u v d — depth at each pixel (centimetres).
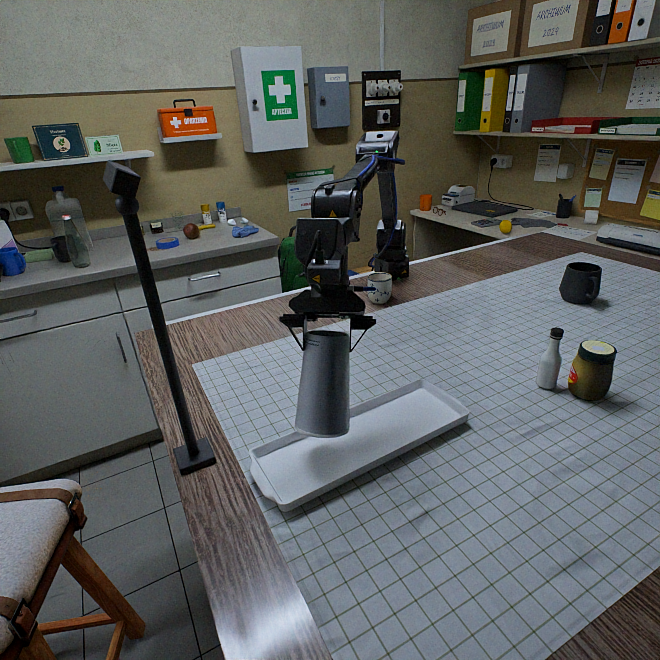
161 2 184.5
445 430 75.5
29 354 165.0
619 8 180.9
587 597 50.5
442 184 293.8
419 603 51.0
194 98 204.2
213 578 55.2
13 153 169.8
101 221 205.8
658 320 108.7
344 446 73.8
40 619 138.7
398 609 50.5
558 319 112.2
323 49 223.2
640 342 99.9
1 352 160.3
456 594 51.6
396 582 53.3
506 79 245.5
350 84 237.0
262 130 210.1
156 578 148.8
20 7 165.0
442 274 145.5
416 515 61.8
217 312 128.2
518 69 227.2
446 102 270.3
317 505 64.3
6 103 173.7
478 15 241.2
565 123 239.8
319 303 63.2
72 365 174.1
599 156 229.9
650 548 55.4
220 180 224.2
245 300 199.3
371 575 54.3
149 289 59.2
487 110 250.9
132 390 190.3
